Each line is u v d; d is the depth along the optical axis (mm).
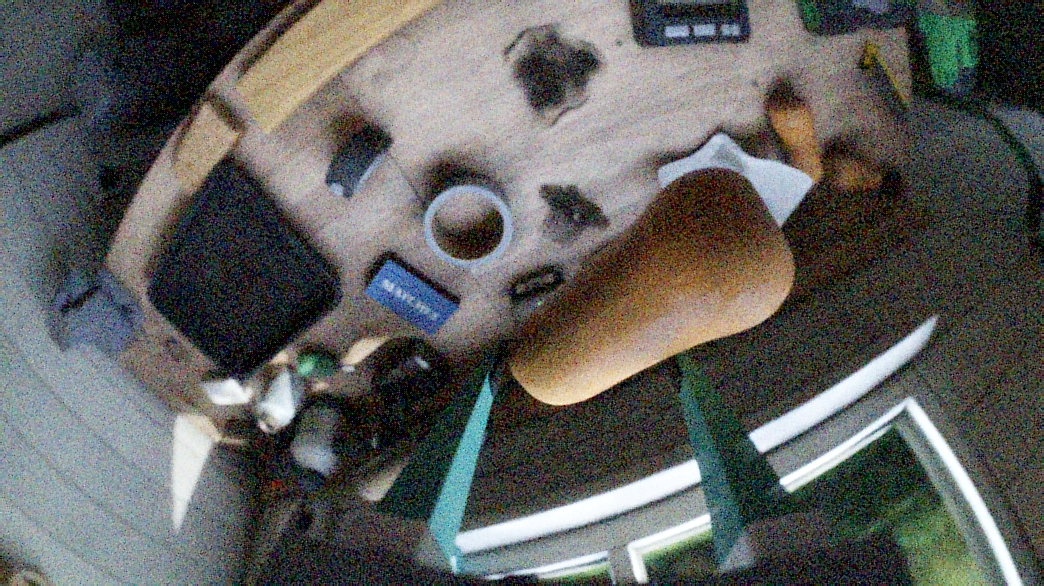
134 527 343
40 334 253
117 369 435
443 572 53
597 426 483
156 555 358
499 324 506
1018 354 185
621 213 422
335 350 500
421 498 87
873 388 318
